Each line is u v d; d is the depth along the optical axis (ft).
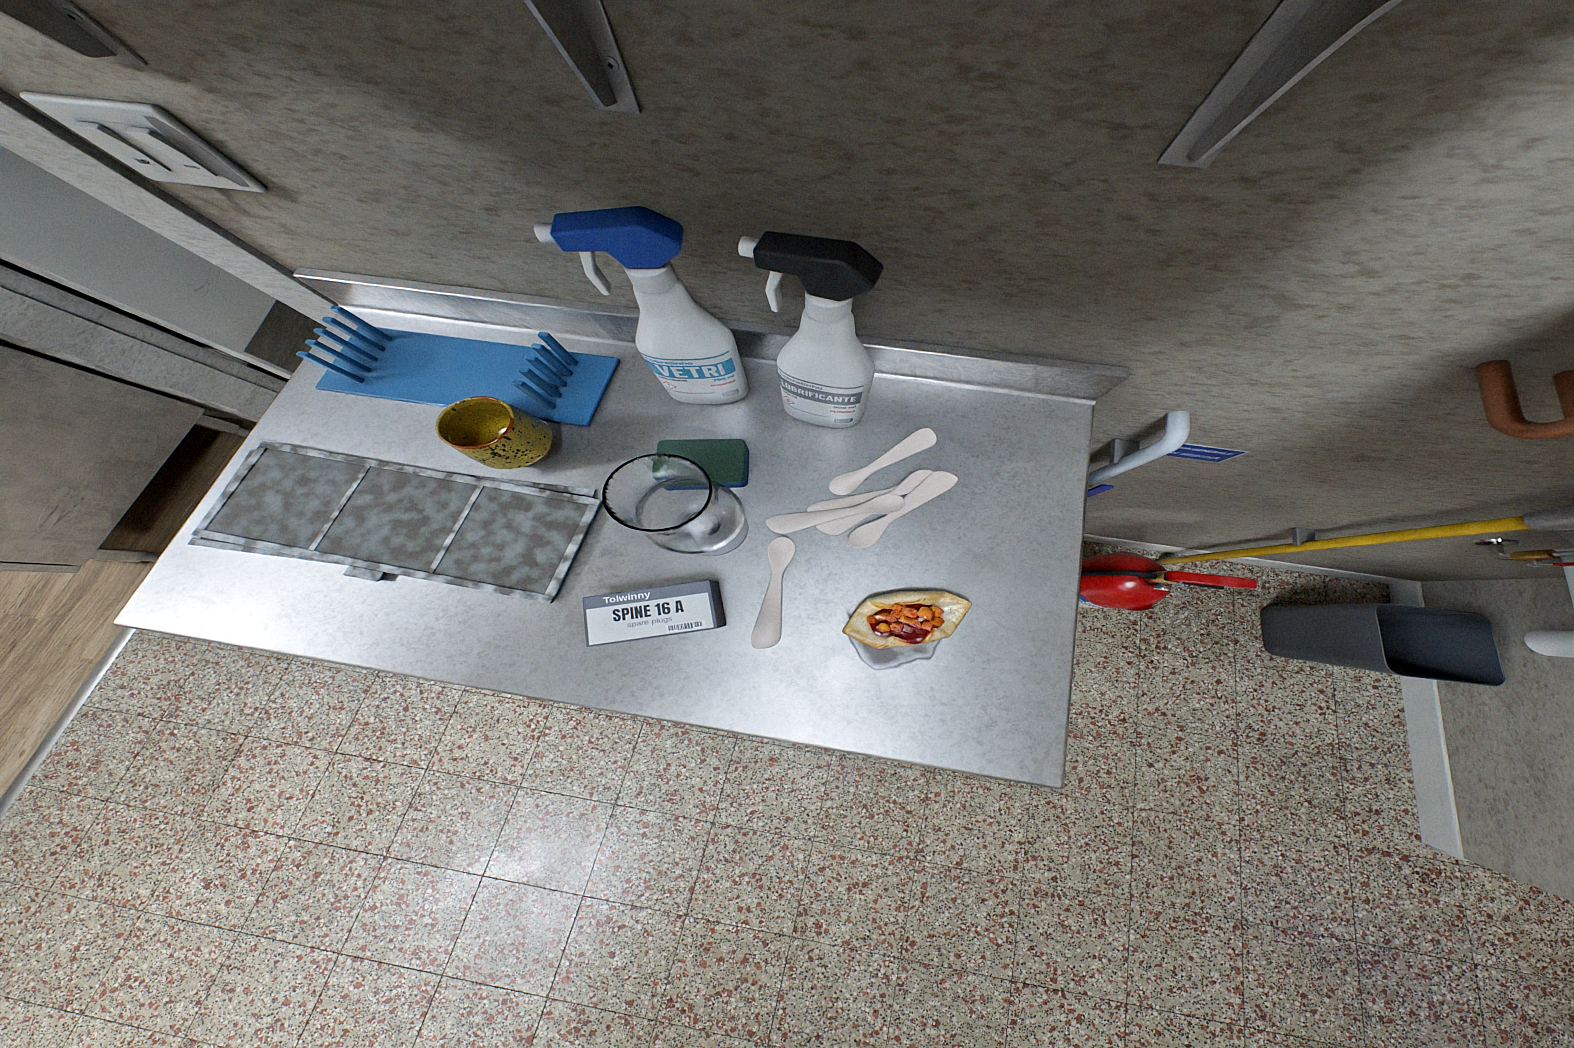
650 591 1.467
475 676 1.528
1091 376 1.678
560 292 1.772
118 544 4.697
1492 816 3.469
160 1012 3.505
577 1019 3.470
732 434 1.807
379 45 0.975
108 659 4.331
